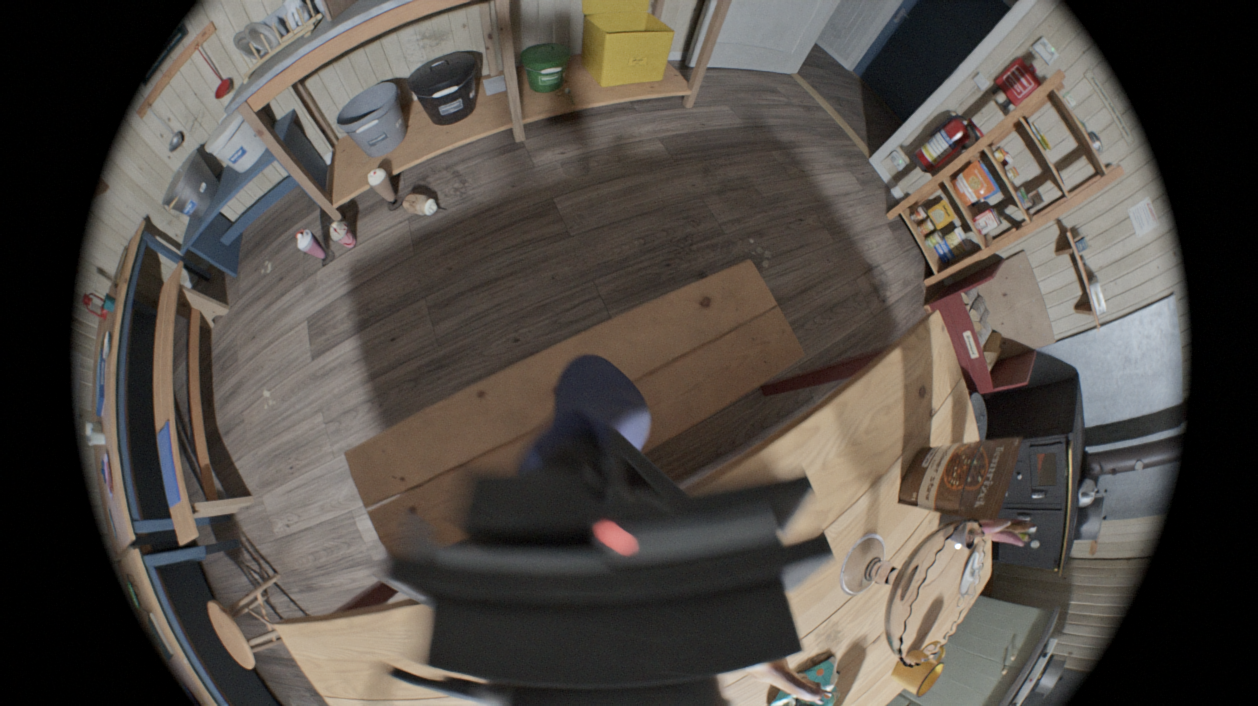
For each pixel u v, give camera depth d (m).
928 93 1.597
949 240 1.311
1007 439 0.263
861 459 0.393
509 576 0.055
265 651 0.477
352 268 1.060
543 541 0.071
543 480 0.075
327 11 0.315
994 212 0.944
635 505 0.069
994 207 0.996
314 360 0.956
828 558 0.054
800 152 1.553
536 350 1.103
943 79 1.354
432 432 0.596
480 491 0.072
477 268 1.136
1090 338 0.539
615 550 0.062
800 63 1.749
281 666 0.484
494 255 1.156
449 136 1.122
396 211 1.140
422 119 1.131
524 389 0.644
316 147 1.001
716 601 0.053
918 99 1.737
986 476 0.261
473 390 0.628
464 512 0.067
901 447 0.408
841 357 1.273
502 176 1.239
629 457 0.111
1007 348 1.181
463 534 0.559
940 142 1.051
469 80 0.983
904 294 1.439
